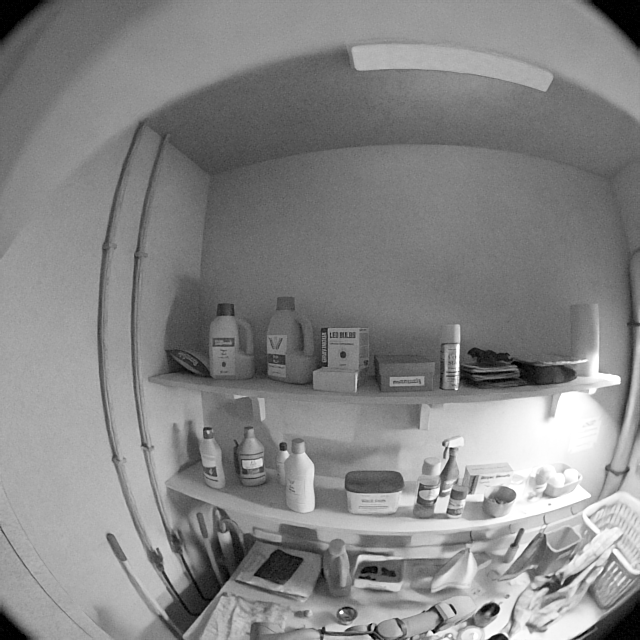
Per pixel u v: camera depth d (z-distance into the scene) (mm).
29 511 235
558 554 405
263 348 991
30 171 72
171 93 69
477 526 508
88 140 77
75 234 481
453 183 820
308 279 952
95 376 565
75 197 454
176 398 908
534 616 222
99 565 360
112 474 556
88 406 527
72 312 497
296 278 963
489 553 698
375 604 573
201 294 1068
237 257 1027
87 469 473
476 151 789
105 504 492
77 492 412
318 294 942
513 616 285
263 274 996
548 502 480
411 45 355
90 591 264
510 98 464
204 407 1059
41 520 258
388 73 508
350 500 677
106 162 525
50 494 324
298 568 777
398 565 766
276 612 535
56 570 192
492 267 789
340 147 923
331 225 934
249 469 826
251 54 58
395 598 589
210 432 813
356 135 838
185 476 838
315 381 677
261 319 994
